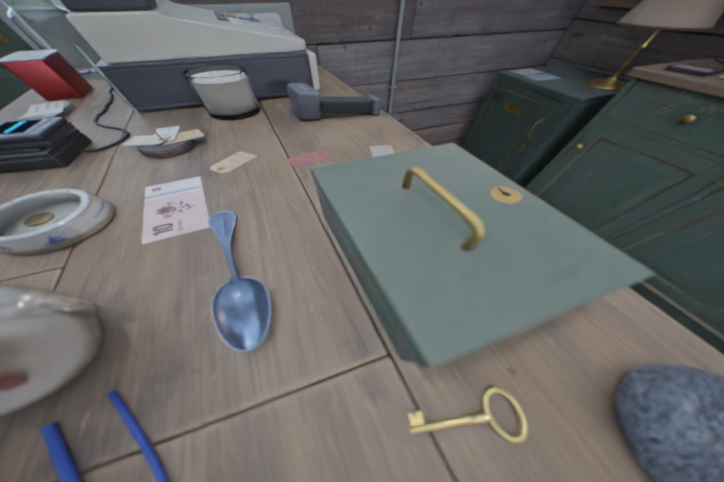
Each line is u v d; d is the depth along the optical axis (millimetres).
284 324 192
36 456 139
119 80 426
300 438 145
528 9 1112
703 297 895
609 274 137
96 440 144
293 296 209
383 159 222
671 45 987
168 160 362
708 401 138
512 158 1351
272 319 195
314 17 886
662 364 158
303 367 171
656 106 813
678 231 888
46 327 137
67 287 215
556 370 170
